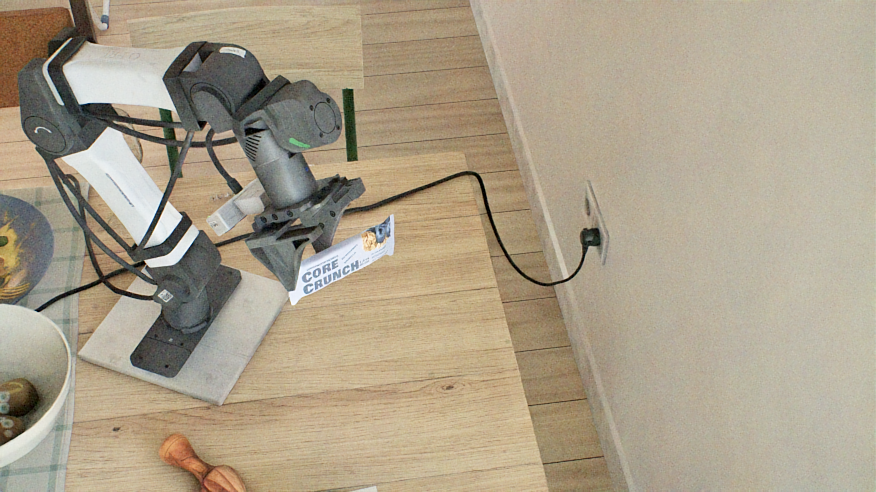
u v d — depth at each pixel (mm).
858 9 1142
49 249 1671
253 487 1429
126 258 1691
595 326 2349
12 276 1651
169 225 1451
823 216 1264
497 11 3063
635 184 1959
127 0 3412
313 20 2007
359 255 1389
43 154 1374
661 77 1762
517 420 1502
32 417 1481
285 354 1572
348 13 1998
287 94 1206
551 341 2545
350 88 2121
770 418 1477
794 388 1392
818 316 1304
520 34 2792
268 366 1558
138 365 1534
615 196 2092
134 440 1475
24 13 1966
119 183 1396
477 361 1567
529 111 2781
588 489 2290
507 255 2046
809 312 1326
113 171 1387
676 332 1822
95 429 1486
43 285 1652
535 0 2586
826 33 1213
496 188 2879
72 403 1512
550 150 2593
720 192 1565
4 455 1358
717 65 1528
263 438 1479
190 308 1540
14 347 1519
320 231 1253
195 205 1768
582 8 2186
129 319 1596
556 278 2618
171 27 1979
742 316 1534
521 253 2727
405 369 1557
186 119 1240
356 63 2079
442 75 3188
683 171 1706
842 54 1184
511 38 2910
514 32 2863
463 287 1659
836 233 1238
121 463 1452
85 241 1711
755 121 1421
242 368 1546
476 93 3136
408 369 1557
